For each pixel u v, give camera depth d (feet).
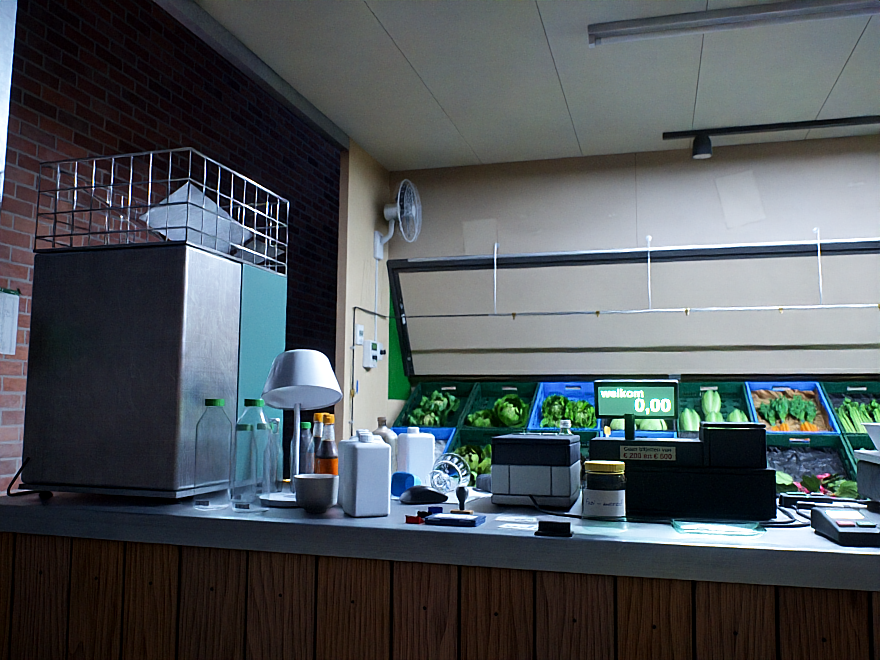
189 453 5.933
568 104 12.082
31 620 5.622
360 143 13.993
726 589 4.336
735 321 14.196
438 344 15.955
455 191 15.246
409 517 5.104
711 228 13.816
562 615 4.572
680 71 10.831
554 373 15.566
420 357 16.193
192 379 5.992
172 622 5.291
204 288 6.176
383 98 11.918
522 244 14.761
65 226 12.486
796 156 13.530
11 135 11.426
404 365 16.289
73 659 5.486
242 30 9.755
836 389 14.308
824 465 12.374
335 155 23.253
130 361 5.989
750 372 14.530
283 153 19.973
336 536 4.973
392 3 9.072
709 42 9.949
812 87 11.296
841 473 12.116
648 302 14.458
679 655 4.369
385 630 4.862
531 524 5.087
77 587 5.535
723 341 14.414
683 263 13.985
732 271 13.824
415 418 15.199
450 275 15.233
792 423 13.717
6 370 11.275
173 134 15.375
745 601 4.302
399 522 5.125
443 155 14.628
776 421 13.855
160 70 14.986
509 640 4.644
